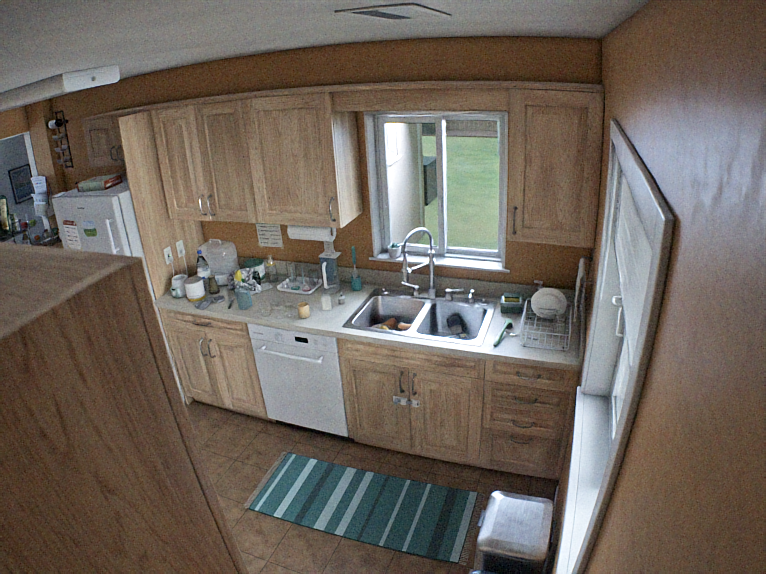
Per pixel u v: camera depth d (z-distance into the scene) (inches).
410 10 39.70
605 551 27.73
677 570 13.25
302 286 130.18
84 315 13.98
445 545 96.15
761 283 10.91
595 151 85.91
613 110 62.75
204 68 120.73
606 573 25.36
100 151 129.33
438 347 100.94
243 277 130.18
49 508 12.59
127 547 15.75
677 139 22.34
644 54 32.91
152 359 17.02
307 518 104.57
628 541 21.91
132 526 16.06
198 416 138.81
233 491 112.35
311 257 133.63
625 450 28.87
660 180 27.08
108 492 15.02
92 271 15.10
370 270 127.91
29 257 17.09
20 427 11.76
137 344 16.27
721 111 14.70
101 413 14.79
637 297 38.15
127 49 45.50
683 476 15.40
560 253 109.26
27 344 12.00
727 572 9.55
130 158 113.69
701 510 12.62
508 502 78.04
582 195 90.46
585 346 89.76
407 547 96.36
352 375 114.22
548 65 93.41
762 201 11.06
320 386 118.70
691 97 19.09
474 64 98.63
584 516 53.78
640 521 20.46
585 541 34.25
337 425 122.48
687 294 19.05
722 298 14.22
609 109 70.21
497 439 107.75
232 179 116.78
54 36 25.42
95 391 14.54
